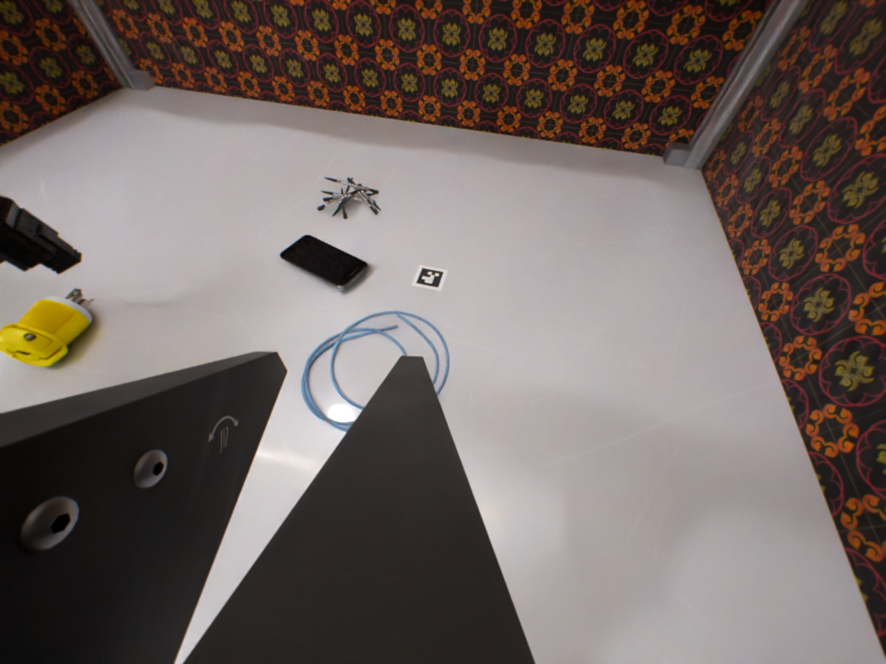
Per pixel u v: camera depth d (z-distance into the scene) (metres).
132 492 0.056
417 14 0.723
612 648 0.304
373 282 0.555
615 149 0.835
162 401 0.061
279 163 0.759
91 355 0.462
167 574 0.063
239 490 0.085
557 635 0.308
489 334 0.501
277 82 0.897
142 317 0.502
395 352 0.478
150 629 0.060
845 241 0.419
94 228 0.614
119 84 0.961
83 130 0.821
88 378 0.442
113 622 0.053
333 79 0.860
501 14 0.693
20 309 0.504
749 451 0.410
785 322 0.480
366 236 0.622
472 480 0.383
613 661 0.299
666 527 0.361
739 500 0.378
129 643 0.056
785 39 0.600
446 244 0.615
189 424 0.068
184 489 0.067
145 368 0.453
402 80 0.826
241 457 0.086
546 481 0.384
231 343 0.480
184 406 0.066
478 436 0.412
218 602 0.315
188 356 0.465
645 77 0.717
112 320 0.497
